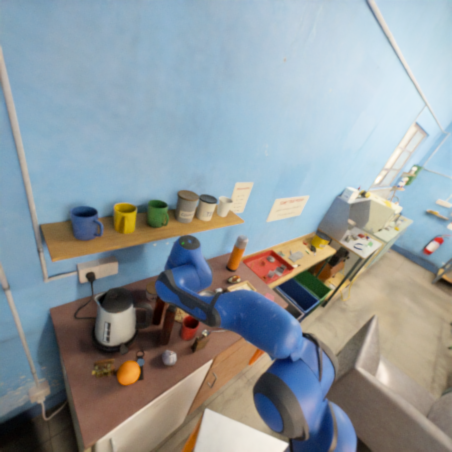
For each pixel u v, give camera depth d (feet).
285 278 6.058
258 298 1.712
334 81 4.276
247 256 6.139
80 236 2.359
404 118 8.045
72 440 4.192
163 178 3.106
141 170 2.831
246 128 3.545
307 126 4.555
